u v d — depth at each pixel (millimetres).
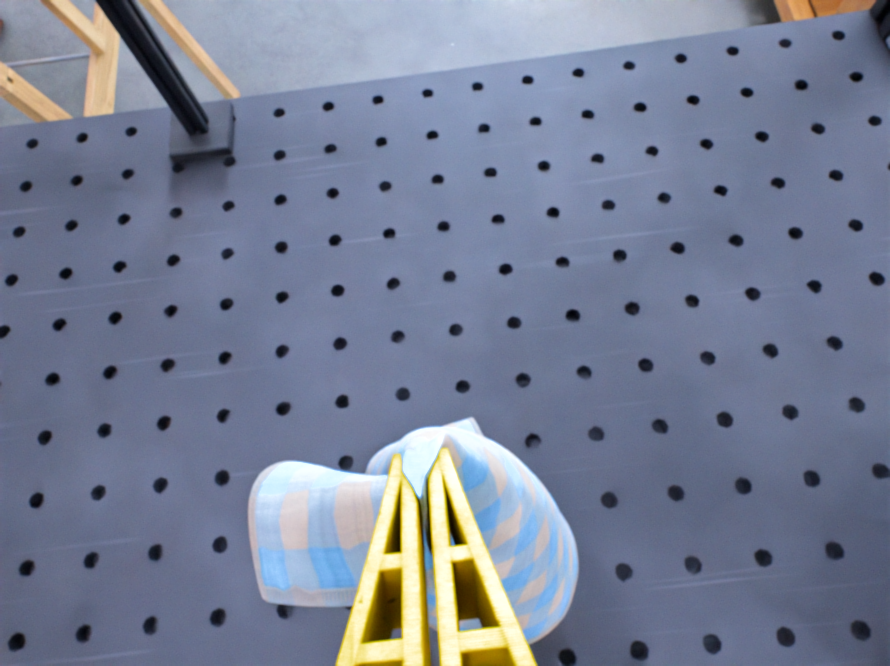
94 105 1166
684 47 618
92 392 534
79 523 495
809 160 564
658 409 495
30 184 622
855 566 446
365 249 564
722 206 554
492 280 544
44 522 498
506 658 79
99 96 1185
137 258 577
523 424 498
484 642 78
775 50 609
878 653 427
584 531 466
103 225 593
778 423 484
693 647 435
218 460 505
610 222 556
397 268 555
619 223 555
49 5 1097
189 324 550
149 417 522
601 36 1688
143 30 496
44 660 462
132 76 1754
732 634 436
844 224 539
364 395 516
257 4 1818
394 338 544
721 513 464
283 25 1782
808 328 509
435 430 146
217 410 520
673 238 546
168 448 512
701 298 525
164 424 531
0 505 505
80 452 516
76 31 1150
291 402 518
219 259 571
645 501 471
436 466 109
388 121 612
